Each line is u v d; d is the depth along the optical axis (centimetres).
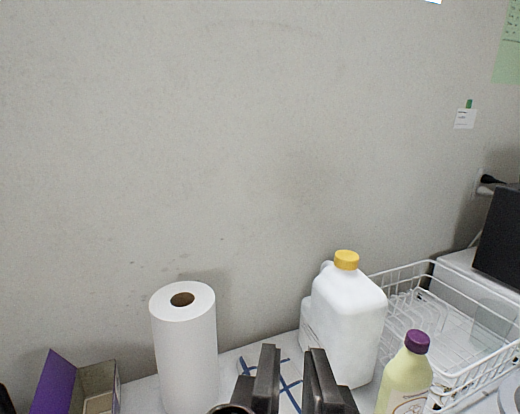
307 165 66.9
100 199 51.5
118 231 54.5
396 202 83.2
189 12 47.8
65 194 49.0
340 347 54.3
